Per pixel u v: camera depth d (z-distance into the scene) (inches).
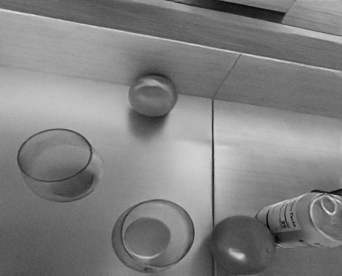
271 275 13.08
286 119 18.95
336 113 19.41
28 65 16.45
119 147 15.23
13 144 14.14
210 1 12.24
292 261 13.64
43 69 16.73
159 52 14.71
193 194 14.56
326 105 18.53
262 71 15.65
